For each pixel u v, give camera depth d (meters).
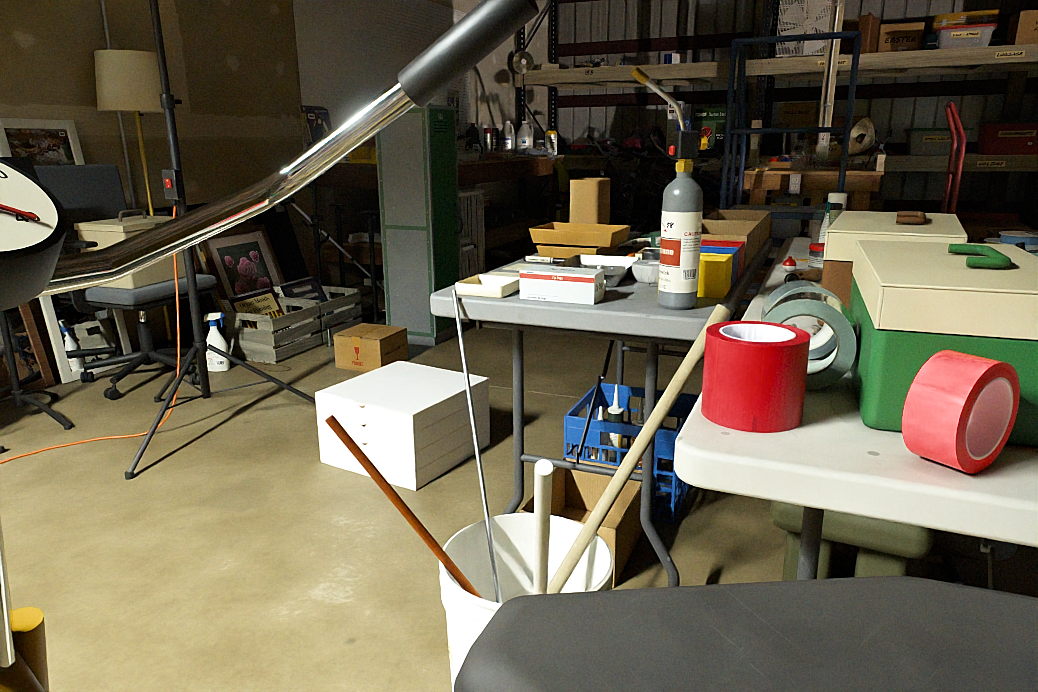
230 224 0.539
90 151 3.499
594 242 1.944
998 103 7.254
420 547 1.969
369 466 1.173
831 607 0.297
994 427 0.734
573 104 8.842
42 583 1.834
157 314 3.930
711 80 7.951
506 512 1.783
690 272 1.374
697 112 7.451
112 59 3.283
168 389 3.236
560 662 0.266
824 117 5.670
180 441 2.677
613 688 0.254
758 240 2.056
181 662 1.550
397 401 2.332
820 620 0.289
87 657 1.571
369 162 4.673
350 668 1.525
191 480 2.370
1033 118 7.189
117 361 3.316
